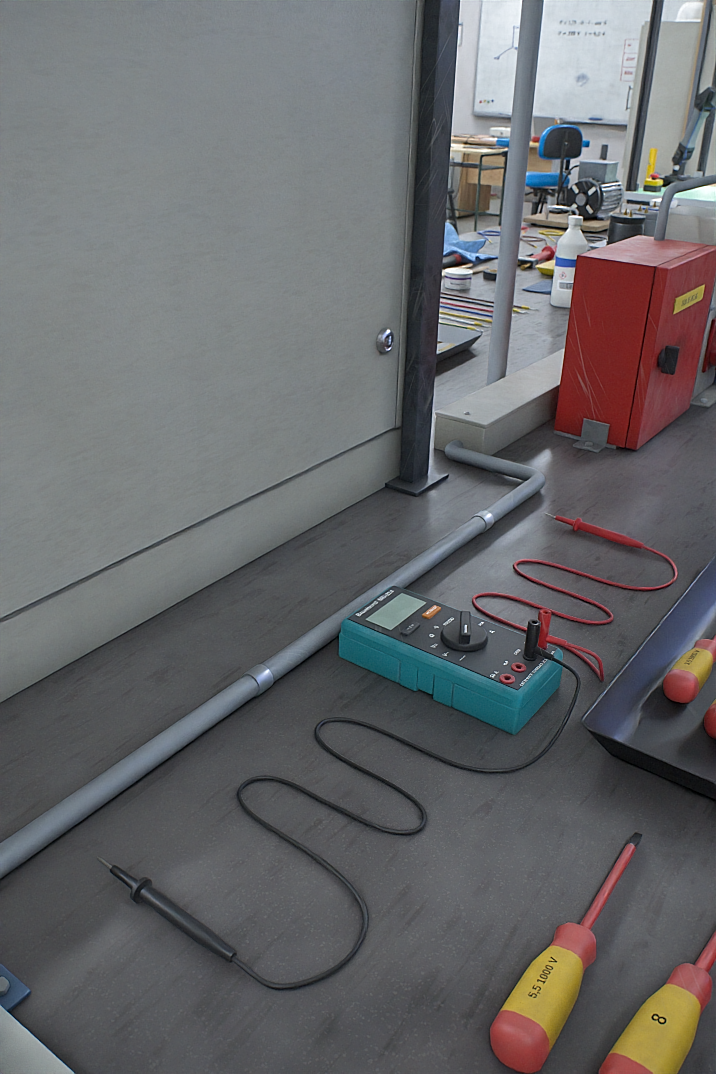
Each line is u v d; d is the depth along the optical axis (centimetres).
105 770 70.9
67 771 70.7
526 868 63.2
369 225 99.5
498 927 58.8
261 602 93.6
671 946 57.7
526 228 319.3
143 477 83.0
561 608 94.1
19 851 61.0
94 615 83.9
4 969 54.7
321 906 60.0
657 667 83.0
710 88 431.0
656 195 432.9
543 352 179.0
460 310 207.4
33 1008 52.8
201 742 74.2
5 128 62.4
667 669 83.8
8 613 75.0
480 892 61.3
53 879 61.3
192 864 62.8
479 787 70.3
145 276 76.4
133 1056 50.4
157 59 70.9
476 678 76.2
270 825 65.8
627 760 72.2
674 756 73.6
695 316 137.0
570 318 130.9
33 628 78.4
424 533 108.3
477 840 65.5
